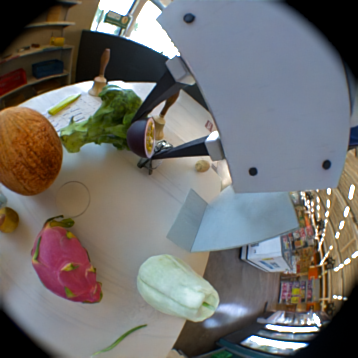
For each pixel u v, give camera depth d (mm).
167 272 97
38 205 100
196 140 101
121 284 123
